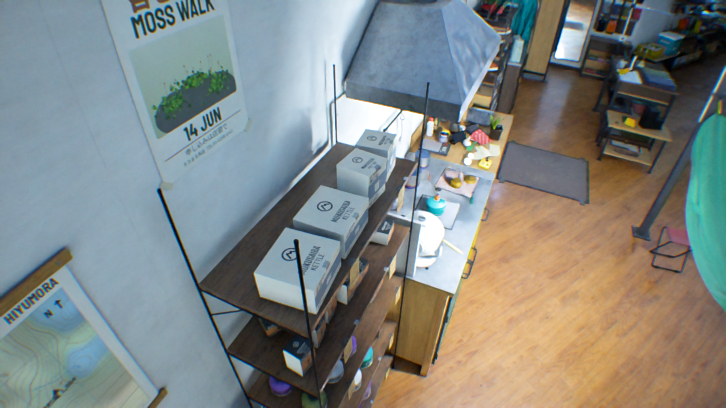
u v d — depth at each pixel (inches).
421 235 68.43
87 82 23.95
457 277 71.90
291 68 45.25
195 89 32.79
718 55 305.21
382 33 59.05
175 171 33.37
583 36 232.94
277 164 48.46
